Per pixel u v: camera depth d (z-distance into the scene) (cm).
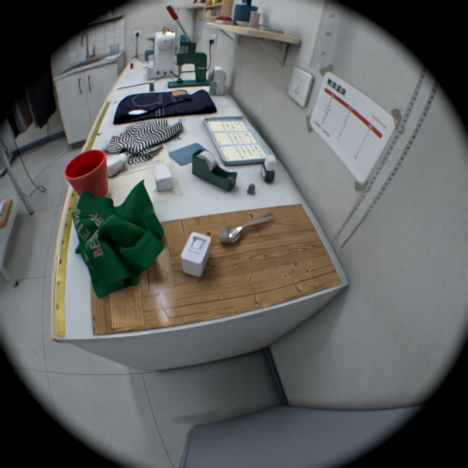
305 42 38.5
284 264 45.2
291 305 41.9
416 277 27.4
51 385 71.5
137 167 57.5
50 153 178.5
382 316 35.2
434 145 20.2
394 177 29.6
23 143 172.2
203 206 51.8
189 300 38.8
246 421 69.9
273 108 62.7
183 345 48.1
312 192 53.8
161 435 71.9
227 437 51.4
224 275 42.4
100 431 64.8
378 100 27.6
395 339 31.3
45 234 124.7
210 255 44.5
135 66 131.8
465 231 17.7
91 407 72.1
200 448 42.7
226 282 41.7
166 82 102.5
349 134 37.1
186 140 66.9
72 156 175.8
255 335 59.5
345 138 38.5
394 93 23.8
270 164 55.1
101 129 69.3
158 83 101.3
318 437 31.5
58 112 170.6
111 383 83.4
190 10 132.0
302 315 55.1
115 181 53.7
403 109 23.4
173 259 43.0
